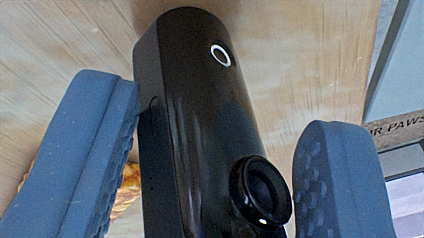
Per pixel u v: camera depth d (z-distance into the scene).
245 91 0.078
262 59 0.107
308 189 0.066
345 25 0.101
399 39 0.201
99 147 0.052
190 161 0.060
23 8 0.078
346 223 0.053
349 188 0.057
